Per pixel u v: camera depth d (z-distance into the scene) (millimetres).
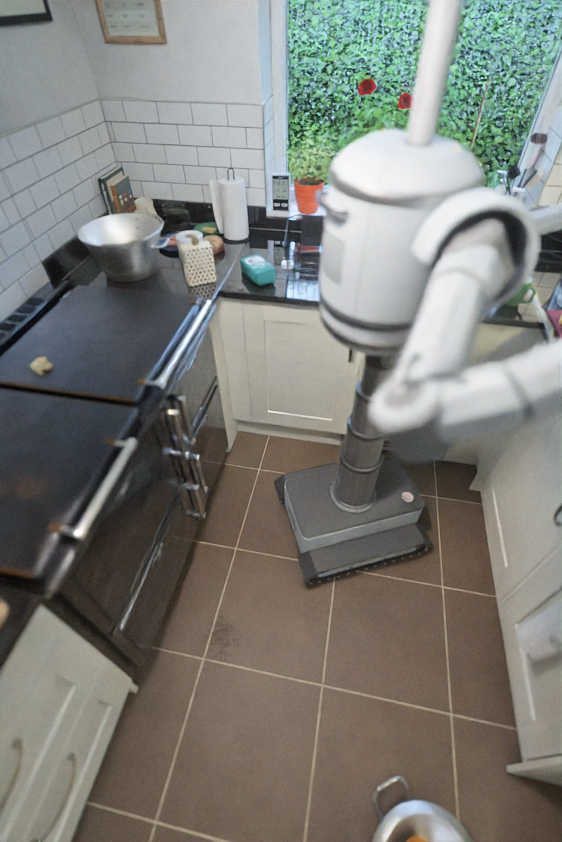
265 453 2219
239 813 1258
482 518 1945
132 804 1273
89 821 1247
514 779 1309
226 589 1722
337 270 920
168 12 1523
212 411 1739
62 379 1203
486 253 690
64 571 851
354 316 961
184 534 1606
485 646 1571
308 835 1225
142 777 1316
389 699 1456
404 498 1738
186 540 1639
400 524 1756
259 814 1256
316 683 1492
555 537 1232
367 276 878
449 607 1669
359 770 1325
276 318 1684
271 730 1397
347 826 1237
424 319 637
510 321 1474
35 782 925
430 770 1324
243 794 1287
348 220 835
